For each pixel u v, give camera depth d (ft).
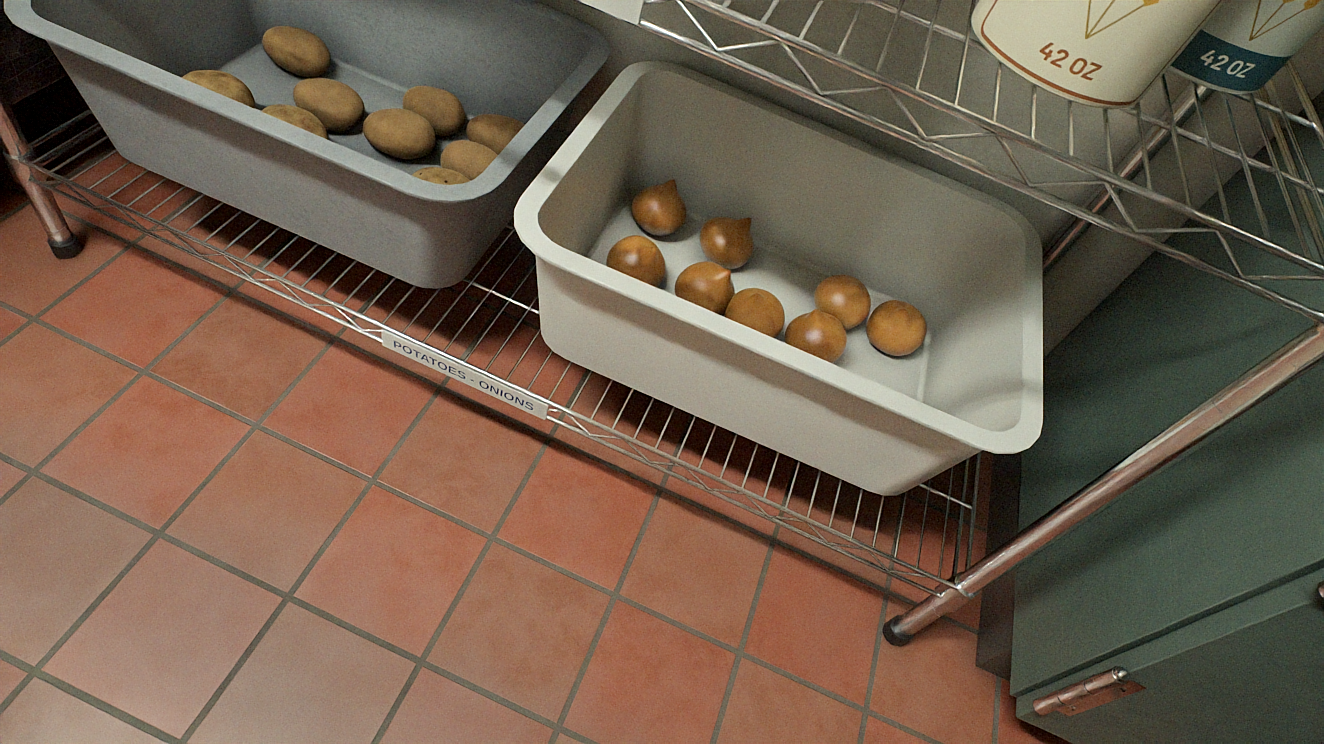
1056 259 3.120
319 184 2.520
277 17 3.421
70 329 2.967
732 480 3.269
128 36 2.810
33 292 3.026
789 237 3.349
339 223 2.662
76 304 3.039
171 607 2.458
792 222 3.299
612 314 2.445
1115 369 2.944
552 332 2.672
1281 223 2.378
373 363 3.202
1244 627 1.882
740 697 2.719
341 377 3.125
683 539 3.046
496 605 2.714
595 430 3.260
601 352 2.645
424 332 3.359
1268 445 2.038
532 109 3.365
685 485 3.200
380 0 3.249
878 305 3.180
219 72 3.004
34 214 3.253
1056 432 3.174
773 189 3.228
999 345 2.674
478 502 2.936
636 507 3.084
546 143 3.019
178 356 3.007
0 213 3.215
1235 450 2.146
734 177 3.247
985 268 3.080
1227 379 2.306
